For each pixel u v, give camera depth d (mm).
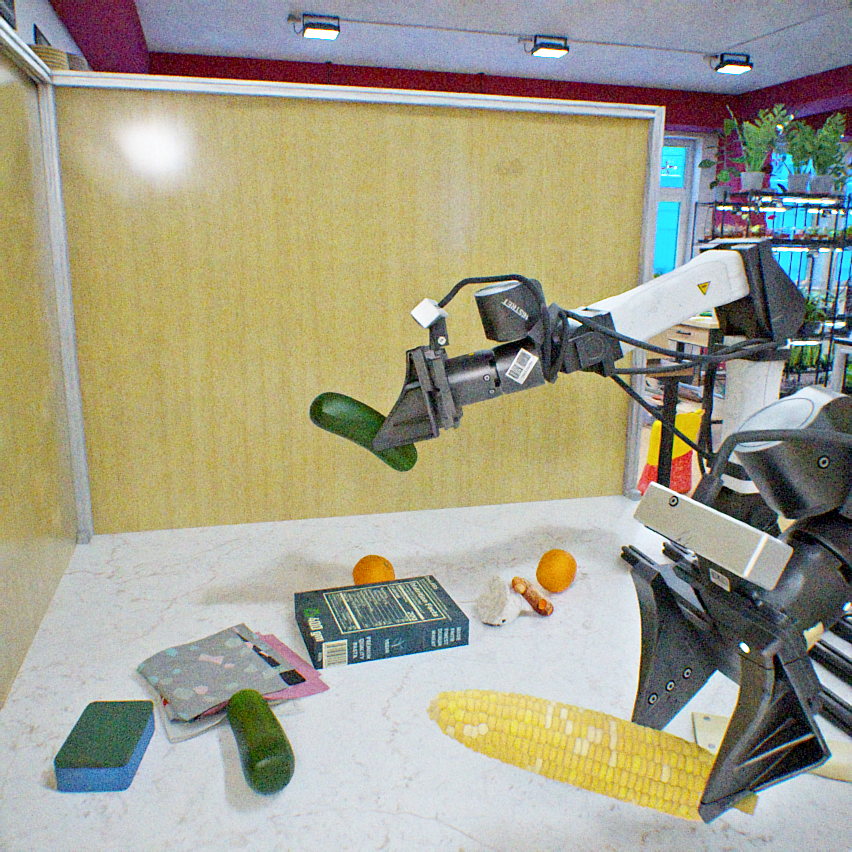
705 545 408
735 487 975
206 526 1315
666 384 3072
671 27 5336
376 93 1213
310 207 1241
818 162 5929
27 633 909
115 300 1198
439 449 1391
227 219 1213
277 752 651
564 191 1341
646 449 5289
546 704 469
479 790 686
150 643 930
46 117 1106
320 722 781
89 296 1188
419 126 1255
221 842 621
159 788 682
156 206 1183
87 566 1148
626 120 1341
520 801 672
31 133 1044
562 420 1440
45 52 2863
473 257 1327
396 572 1142
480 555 1208
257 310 1256
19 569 890
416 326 1329
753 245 874
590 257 1381
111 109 1138
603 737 449
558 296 1382
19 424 921
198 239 1209
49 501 1055
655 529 442
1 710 792
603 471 1486
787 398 473
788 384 6287
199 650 881
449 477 1408
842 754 707
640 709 483
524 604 1045
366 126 1234
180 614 1004
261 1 4873
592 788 451
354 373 1320
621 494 1508
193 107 1165
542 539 1277
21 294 957
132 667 877
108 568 1142
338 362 1309
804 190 5916
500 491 1440
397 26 5356
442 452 1394
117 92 1135
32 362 997
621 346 867
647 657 484
